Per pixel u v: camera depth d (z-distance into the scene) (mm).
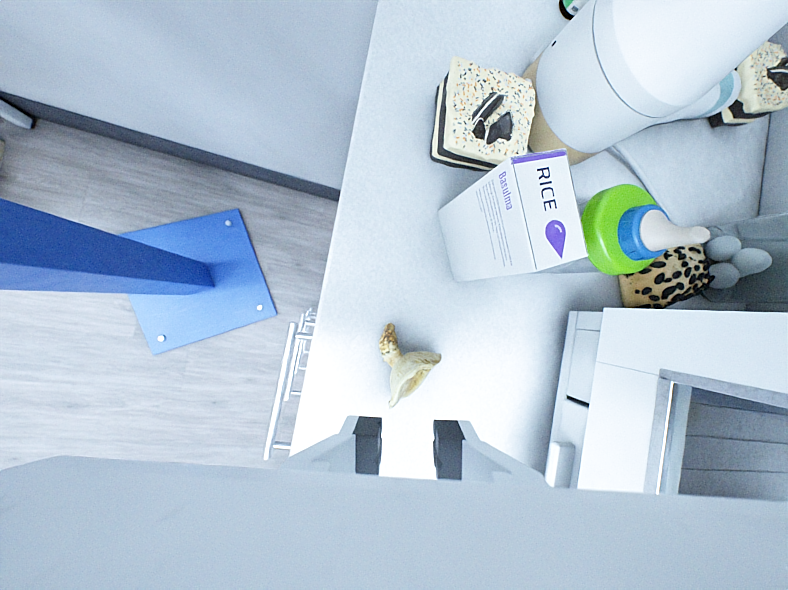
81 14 465
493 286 255
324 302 214
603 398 196
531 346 267
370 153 223
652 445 164
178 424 958
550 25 271
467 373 248
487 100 193
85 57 563
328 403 215
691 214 328
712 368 146
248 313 1005
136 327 924
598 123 209
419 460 236
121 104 707
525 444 265
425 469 237
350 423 98
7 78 684
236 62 506
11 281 380
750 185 359
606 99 192
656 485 158
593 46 182
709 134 336
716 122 327
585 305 285
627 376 184
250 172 968
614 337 196
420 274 235
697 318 155
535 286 268
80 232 454
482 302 252
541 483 65
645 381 173
